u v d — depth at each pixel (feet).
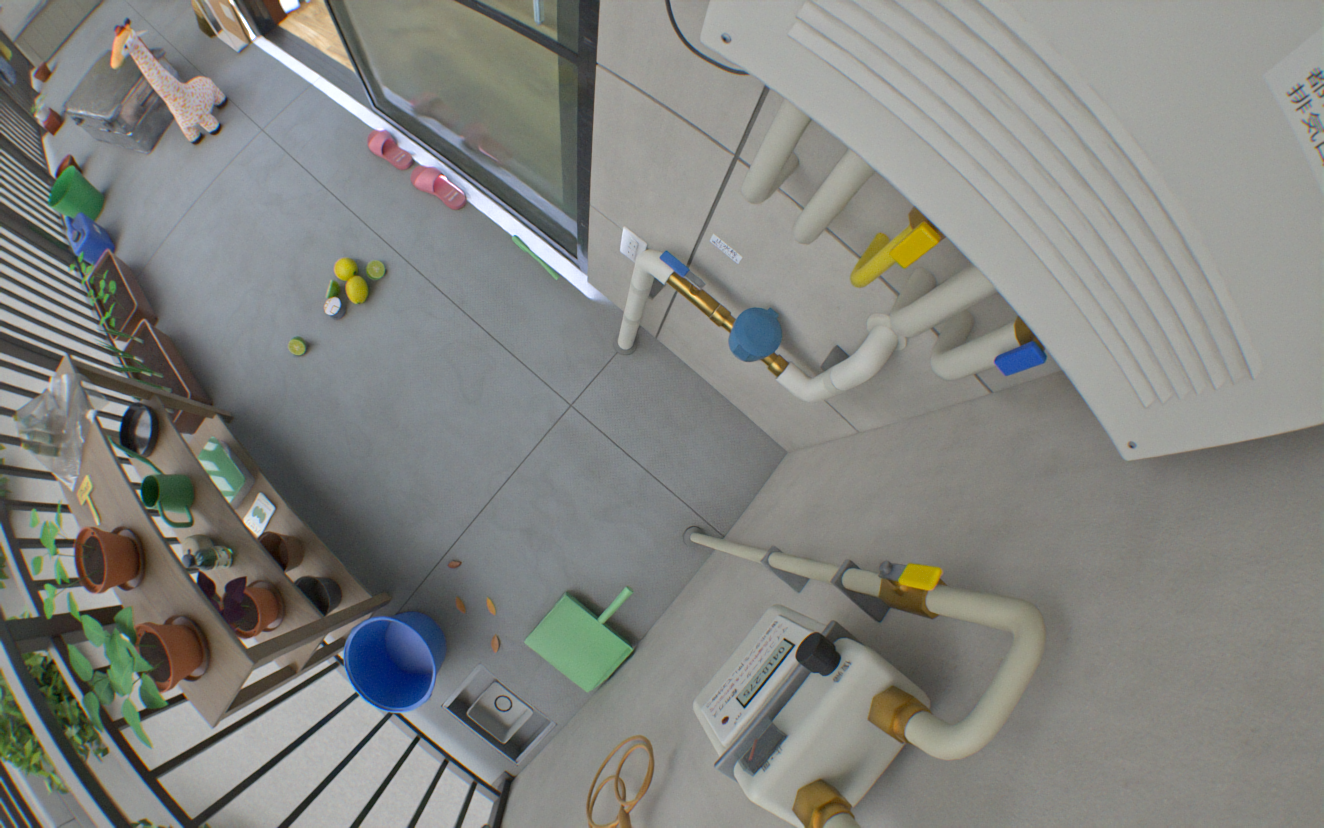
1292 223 0.259
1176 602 0.713
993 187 0.783
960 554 1.749
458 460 4.945
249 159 5.275
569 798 3.081
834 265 2.518
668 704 3.122
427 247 5.262
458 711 4.655
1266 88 0.184
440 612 4.693
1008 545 1.515
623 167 3.125
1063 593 1.130
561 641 4.740
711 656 3.170
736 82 1.945
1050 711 0.899
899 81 0.750
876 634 1.888
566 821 2.796
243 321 4.951
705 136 2.387
